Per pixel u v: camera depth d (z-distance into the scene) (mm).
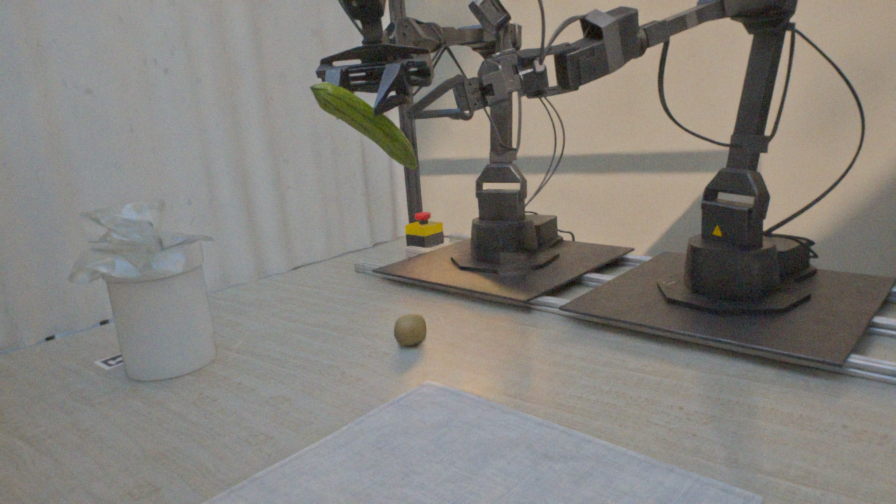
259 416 738
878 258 1465
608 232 1956
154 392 824
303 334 994
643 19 1727
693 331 826
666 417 670
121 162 1114
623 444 626
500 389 761
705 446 612
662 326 851
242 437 693
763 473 565
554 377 782
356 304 1124
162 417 753
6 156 1000
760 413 665
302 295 1202
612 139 1875
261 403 770
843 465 568
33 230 1039
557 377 782
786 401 685
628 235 1909
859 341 822
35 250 1045
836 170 1484
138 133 1134
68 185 1069
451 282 1124
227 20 1244
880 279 975
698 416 668
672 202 1787
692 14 815
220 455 660
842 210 1494
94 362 942
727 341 790
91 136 1079
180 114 1187
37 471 656
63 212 1059
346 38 1449
